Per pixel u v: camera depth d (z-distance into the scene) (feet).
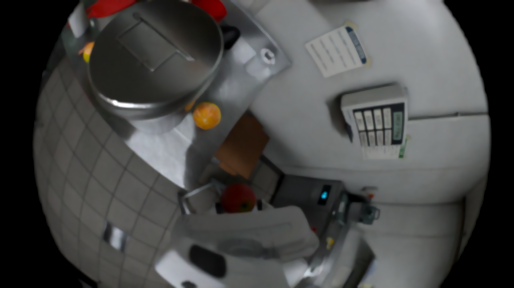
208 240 0.380
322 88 1.663
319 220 3.311
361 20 0.657
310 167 3.915
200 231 0.461
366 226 3.391
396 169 1.906
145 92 0.301
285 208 0.627
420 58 0.455
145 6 0.201
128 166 2.327
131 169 2.382
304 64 1.495
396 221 2.532
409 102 0.925
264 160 5.360
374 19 0.555
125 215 1.989
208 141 1.161
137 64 0.264
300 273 0.999
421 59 0.451
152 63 0.304
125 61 0.229
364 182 3.041
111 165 1.944
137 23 0.210
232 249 0.395
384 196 3.027
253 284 0.188
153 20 0.258
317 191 4.044
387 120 1.054
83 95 1.086
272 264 0.281
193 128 1.073
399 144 1.156
